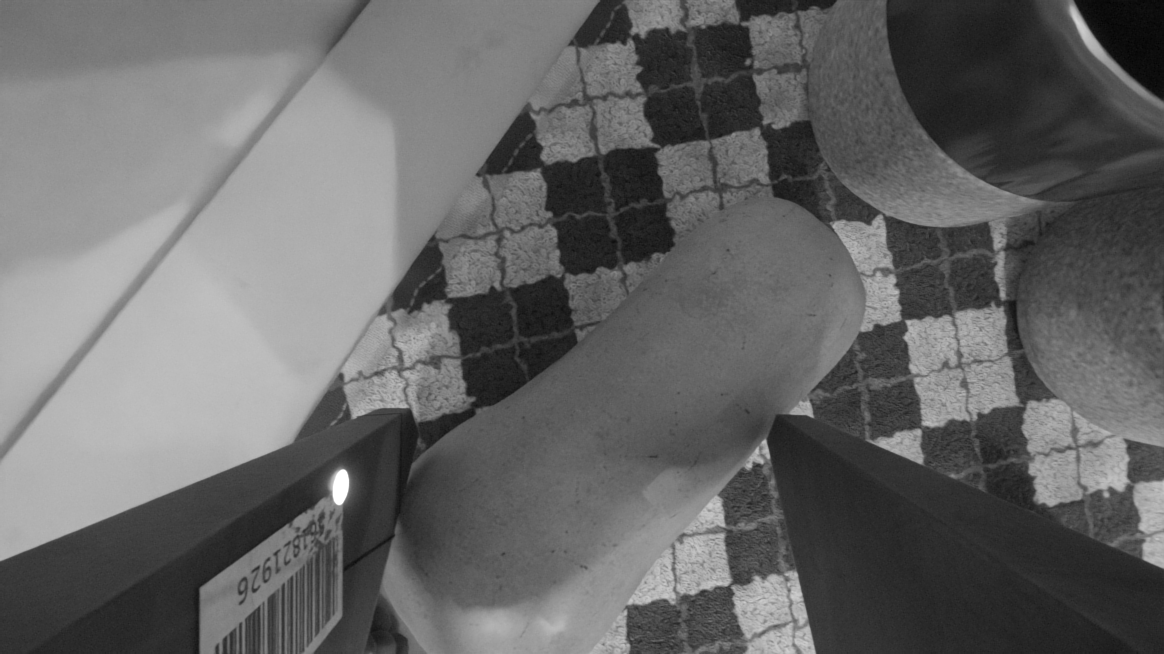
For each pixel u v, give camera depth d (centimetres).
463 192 16.6
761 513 17.3
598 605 11.7
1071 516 18.1
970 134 11.7
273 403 16.5
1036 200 12.9
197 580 5.8
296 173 16.6
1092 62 9.0
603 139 16.9
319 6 15.7
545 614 11.1
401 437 12.0
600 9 16.9
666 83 17.1
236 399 16.5
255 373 16.5
